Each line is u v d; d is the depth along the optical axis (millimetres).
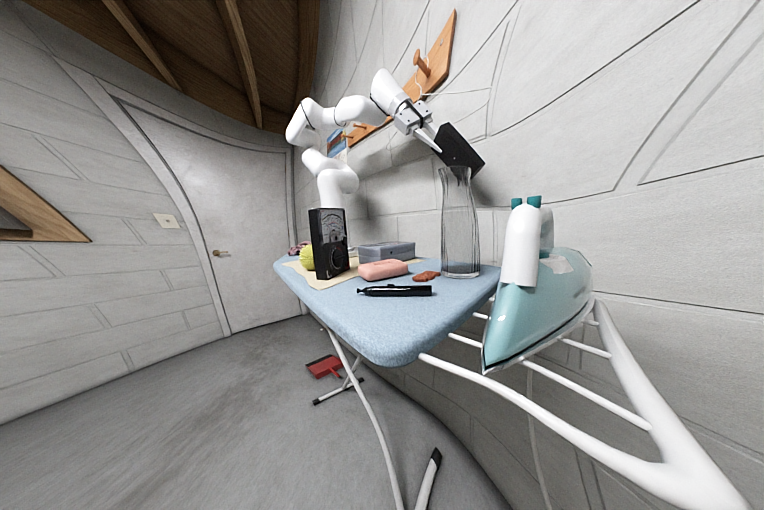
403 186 725
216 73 1466
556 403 430
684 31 296
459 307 224
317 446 727
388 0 610
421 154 618
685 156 290
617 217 315
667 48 299
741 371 308
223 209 1531
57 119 1220
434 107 523
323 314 254
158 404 1086
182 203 1373
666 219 298
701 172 288
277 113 1706
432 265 452
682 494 90
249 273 1769
